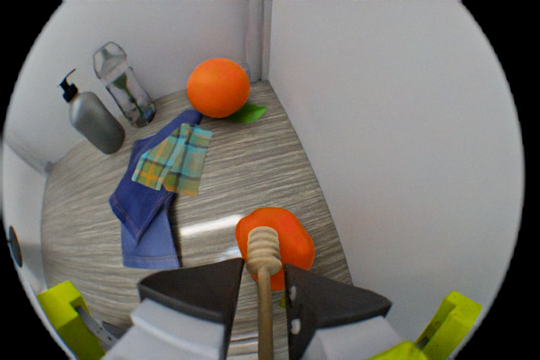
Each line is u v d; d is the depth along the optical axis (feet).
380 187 0.357
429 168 0.198
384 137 0.307
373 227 0.405
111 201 0.632
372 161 0.370
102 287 0.449
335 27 0.301
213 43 0.783
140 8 0.362
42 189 0.581
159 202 0.628
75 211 0.605
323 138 0.598
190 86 0.618
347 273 0.569
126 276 0.513
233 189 0.720
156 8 0.418
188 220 0.656
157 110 0.939
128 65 0.534
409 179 0.256
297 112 0.763
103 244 0.559
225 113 0.727
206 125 0.870
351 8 0.211
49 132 0.494
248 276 0.571
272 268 0.257
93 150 0.811
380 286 0.364
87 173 0.729
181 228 0.640
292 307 0.169
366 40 0.236
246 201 0.699
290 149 0.812
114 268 0.517
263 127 0.867
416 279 0.220
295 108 0.771
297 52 0.555
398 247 0.300
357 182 0.455
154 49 0.652
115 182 0.713
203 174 0.747
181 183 0.695
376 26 0.186
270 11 0.582
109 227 0.604
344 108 0.423
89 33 0.261
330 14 0.286
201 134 0.811
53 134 0.551
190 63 0.857
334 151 0.547
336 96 0.440
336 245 0.623
